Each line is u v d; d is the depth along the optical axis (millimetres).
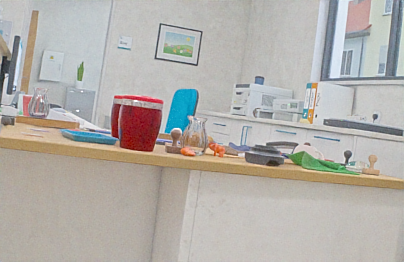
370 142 2933
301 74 4690
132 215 1638
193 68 5842
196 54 5822
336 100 3788
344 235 1574
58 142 1269
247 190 1454
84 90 8487
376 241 1618
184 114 3071
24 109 2198
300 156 1620
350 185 1568
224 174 1428
